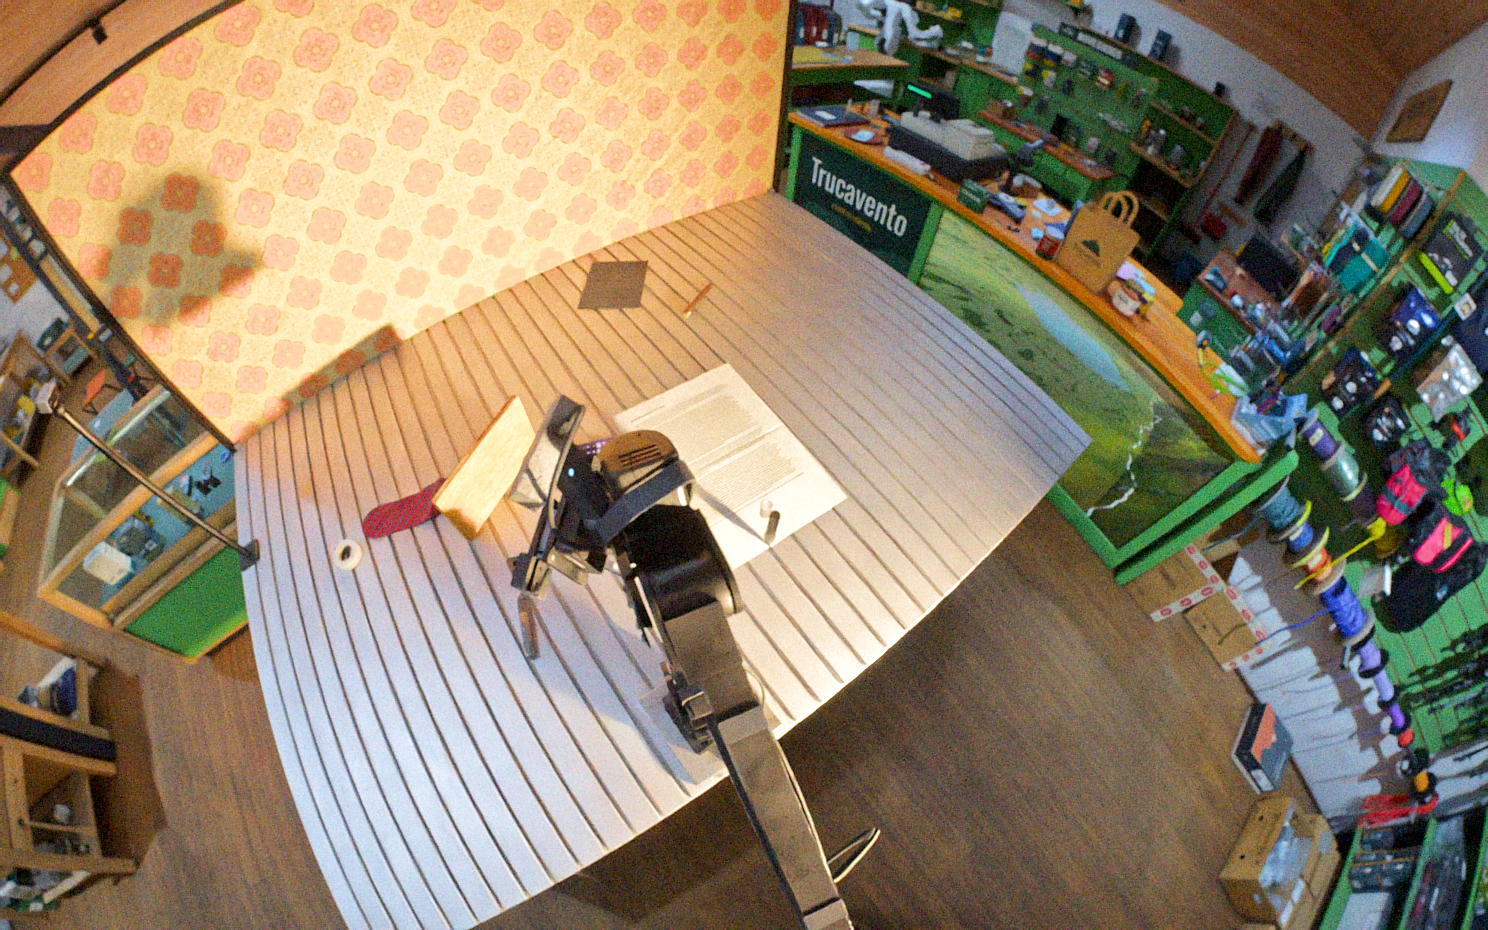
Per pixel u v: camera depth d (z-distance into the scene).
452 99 0.794
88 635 1.449
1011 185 1.696
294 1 0.430
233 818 1.211
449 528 0.908
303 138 0.649
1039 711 1.563
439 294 1.150
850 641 0.821
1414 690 0.662
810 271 1.319
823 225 1.454
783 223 1.449
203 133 0.490
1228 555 1.454
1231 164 2.285
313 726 0.698
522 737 0.728
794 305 1.239
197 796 1.217
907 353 1.176
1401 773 0.615
